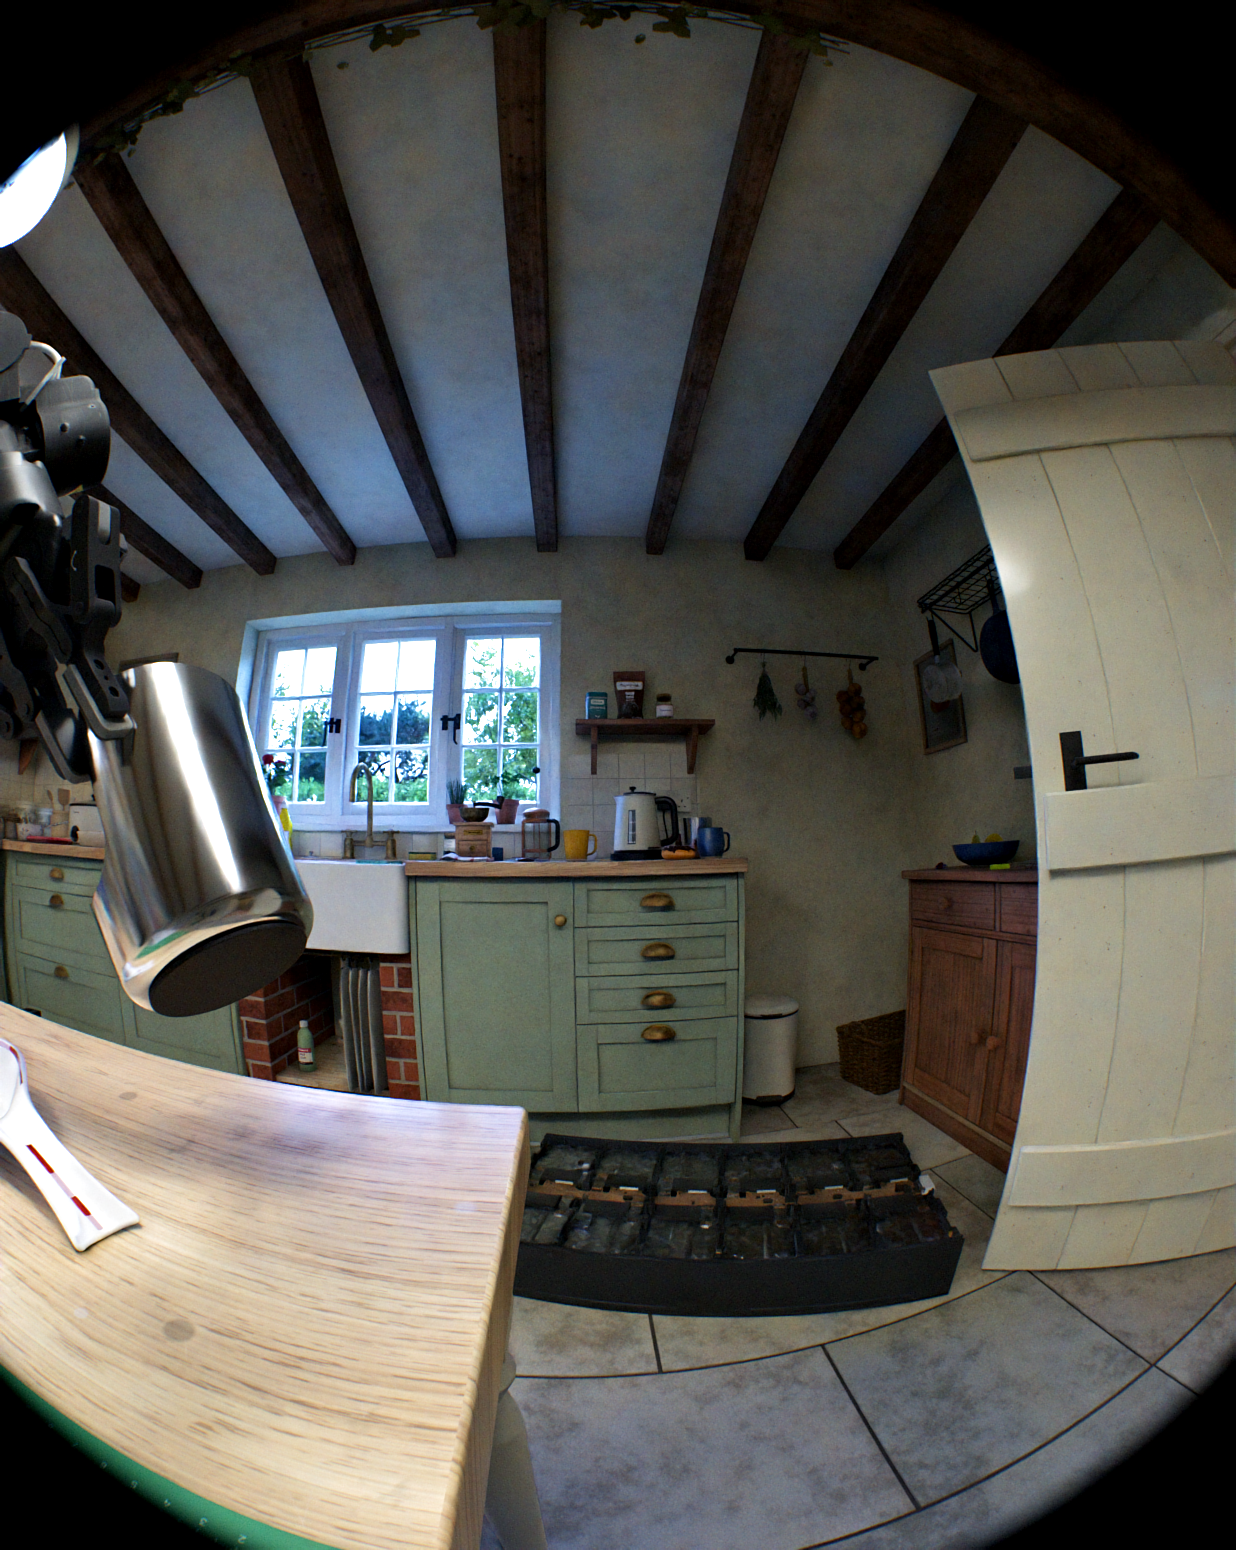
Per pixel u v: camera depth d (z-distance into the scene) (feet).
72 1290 0.222
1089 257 1.879
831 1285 2.386
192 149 1.248
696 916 5.295
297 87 1.045
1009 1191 2.349
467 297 3.527
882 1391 1.541
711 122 1.870
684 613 7.690
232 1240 0.442
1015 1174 2.324
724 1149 4.076
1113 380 2.171
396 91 1.420
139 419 3.716
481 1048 5.043
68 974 4.708
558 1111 4.976
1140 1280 1.421
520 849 7.134
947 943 4.864
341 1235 0.519
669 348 4.256
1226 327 1.299
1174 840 2.060
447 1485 0.176
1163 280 1.651
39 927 4.760
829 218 2.583
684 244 3.045
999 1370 1.357
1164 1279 1.283
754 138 1.829
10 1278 0.171
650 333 4.071
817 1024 7.079
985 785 5.903
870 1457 1.085
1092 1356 1.078
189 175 1.469
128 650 7.158
